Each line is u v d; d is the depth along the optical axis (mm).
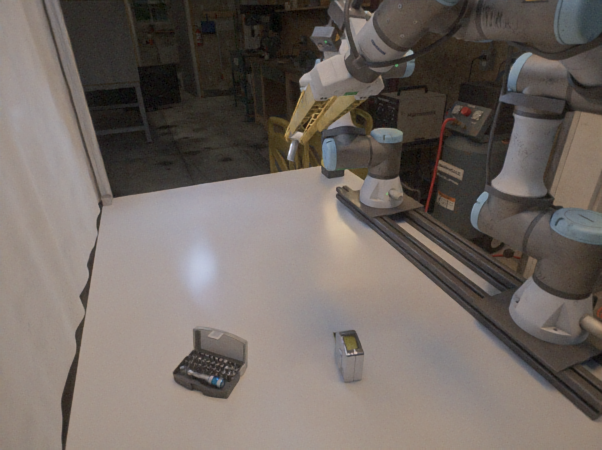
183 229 1090
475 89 2039
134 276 891
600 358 639
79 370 650
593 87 475
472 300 746
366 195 1099
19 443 420
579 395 574
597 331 587
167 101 6627
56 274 684
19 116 662
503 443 528
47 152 797
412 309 778
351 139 1015
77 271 831
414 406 582
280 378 632
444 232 973
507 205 650
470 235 2292
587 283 587
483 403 585
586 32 356
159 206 1227
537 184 632
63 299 701
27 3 851
